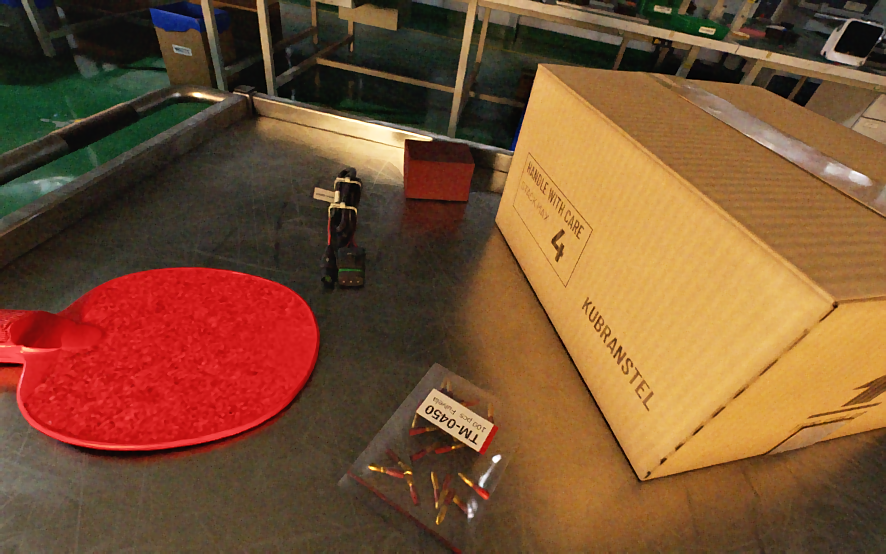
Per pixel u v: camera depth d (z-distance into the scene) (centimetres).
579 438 29.3
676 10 203.8
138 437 23.9
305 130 57.9
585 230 31.7
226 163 48.5
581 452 28.5
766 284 18.9
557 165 34.8
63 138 44.1
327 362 30.7
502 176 56.9
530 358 34.0
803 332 17.6
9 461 22.8
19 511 21.3
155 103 54.4
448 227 45.9
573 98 32.3
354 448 26.3
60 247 34.9
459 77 217.1
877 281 17.9
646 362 26.3
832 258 18.8
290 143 54.4
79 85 234.0
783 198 22.9
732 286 20.5
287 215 43.0
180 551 21.1
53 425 23.5
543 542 24.0
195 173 46.0
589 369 32.1
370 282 37.6
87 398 24.9
